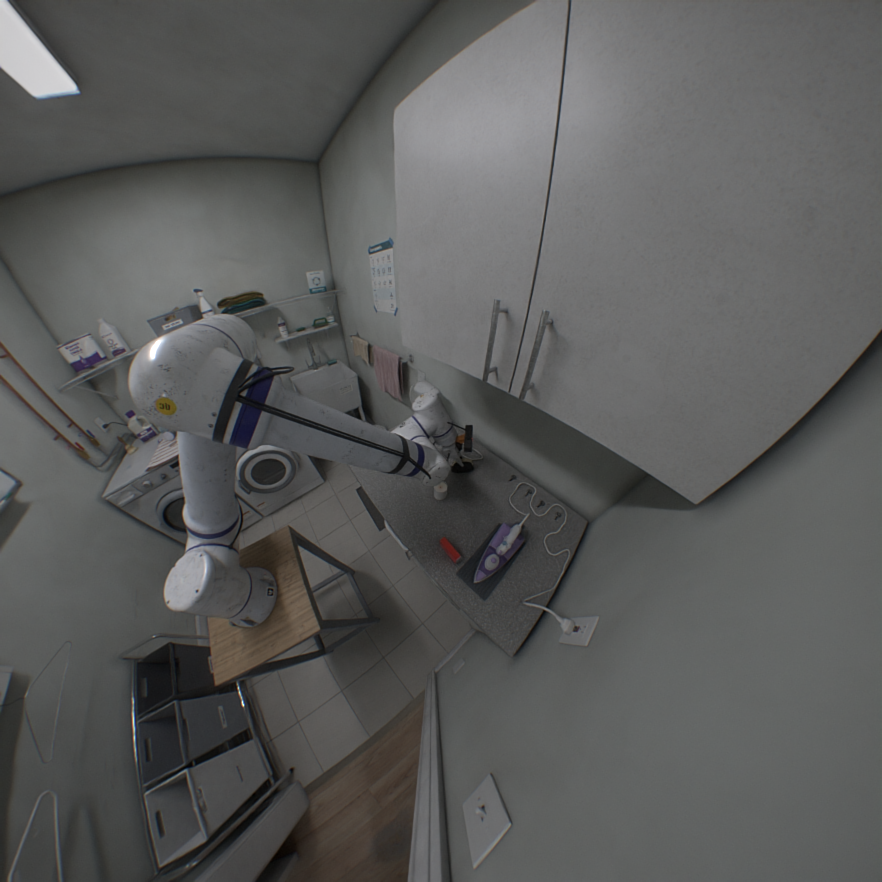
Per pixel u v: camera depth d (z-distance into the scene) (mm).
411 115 217
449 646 914
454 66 121
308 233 1212
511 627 447
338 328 1895
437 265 405
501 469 922
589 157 129
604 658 185
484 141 189
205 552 323
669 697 74
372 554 1364
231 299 1050
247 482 1194
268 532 1377
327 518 1556
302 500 1661
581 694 160
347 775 346
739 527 122
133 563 509
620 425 273
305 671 716
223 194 669
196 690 327
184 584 250
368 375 1883
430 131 222
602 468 592
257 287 1186
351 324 1687
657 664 112
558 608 438
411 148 267
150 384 114
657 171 94
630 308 197
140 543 610
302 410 277
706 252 103
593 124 101
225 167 574
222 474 333
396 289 1004
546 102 110
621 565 331
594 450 595
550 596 504
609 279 199
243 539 1284
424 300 492
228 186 659
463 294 397
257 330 1357
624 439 275
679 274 135
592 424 314
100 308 452
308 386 1856
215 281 944
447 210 311
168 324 732
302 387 1814
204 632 679
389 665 817
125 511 595
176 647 381
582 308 247
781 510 79
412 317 560
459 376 962
